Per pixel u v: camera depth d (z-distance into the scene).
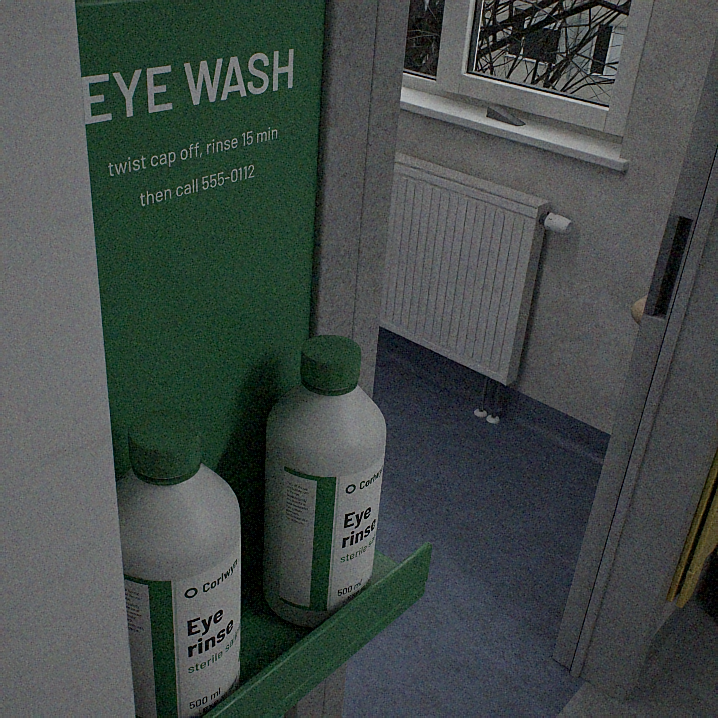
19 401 0.266
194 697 0.476
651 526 1.714
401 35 0.505
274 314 0.524
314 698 0.752
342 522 0.528
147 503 0.425
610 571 1.820
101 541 0.316
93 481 0.302
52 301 0.261
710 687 1.979
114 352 0.441
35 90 0.231
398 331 2.983
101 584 0.325
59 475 0.289
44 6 0.225
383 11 0.486
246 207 0.472
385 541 2.326
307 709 0.750
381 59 0.500
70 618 0.319
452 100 2.779
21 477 0.277
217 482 0.451
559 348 2.683
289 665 0.513
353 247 0.548
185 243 0.449
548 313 2.667
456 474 2.602
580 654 1.940
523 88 2.600
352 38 0.476
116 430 0.463
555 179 2.497
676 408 1.591
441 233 2.715
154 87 0.398
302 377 0.509
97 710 0.352
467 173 2.693
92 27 0.364
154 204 0.424
